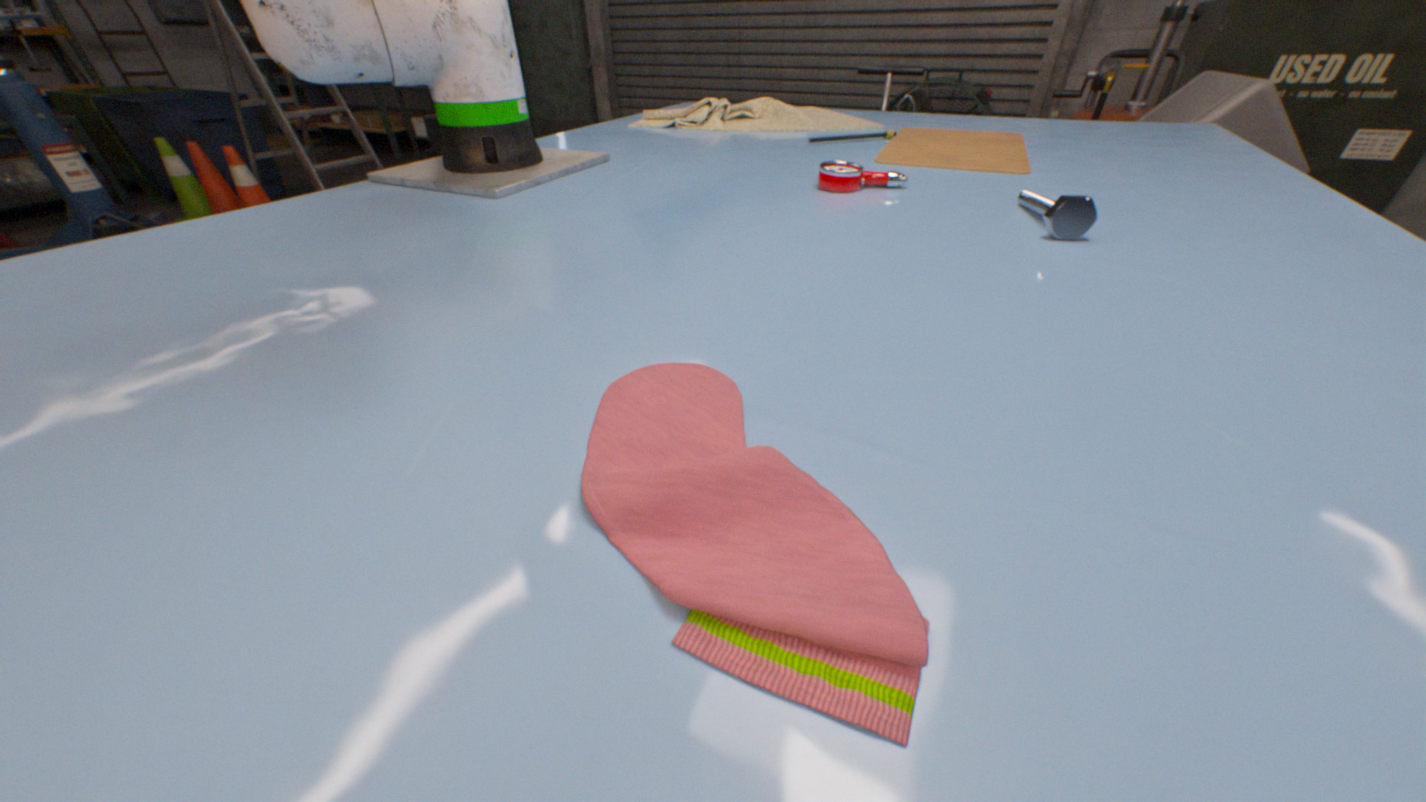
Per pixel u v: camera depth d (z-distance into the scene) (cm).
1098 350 38.8
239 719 18.9
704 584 21.5
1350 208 65.2
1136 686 19.4
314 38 65.8
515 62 80.0
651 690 19.4
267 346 40.7
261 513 26.7
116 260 56.0
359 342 41.1
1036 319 42.8
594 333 41.7
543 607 22.2
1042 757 17.5
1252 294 46.2
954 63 327.4
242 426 32.6
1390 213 255.4
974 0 308.6
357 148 537.5
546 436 31.4
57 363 39.0
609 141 109.8
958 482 27.9
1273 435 30.8
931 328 41.7
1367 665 20.1
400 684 19.7
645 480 25.2
